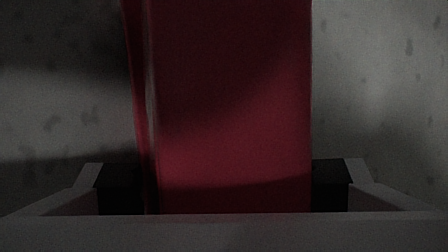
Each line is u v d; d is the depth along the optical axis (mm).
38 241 104
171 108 124
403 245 100
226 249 100
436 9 194
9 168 163
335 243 101
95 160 169
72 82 164
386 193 138
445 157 205
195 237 104
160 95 124
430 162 204
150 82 127
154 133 131
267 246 101
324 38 184
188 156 128
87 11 162
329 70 186
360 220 107
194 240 103
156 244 102
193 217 111
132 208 149
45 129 164
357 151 194
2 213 164
